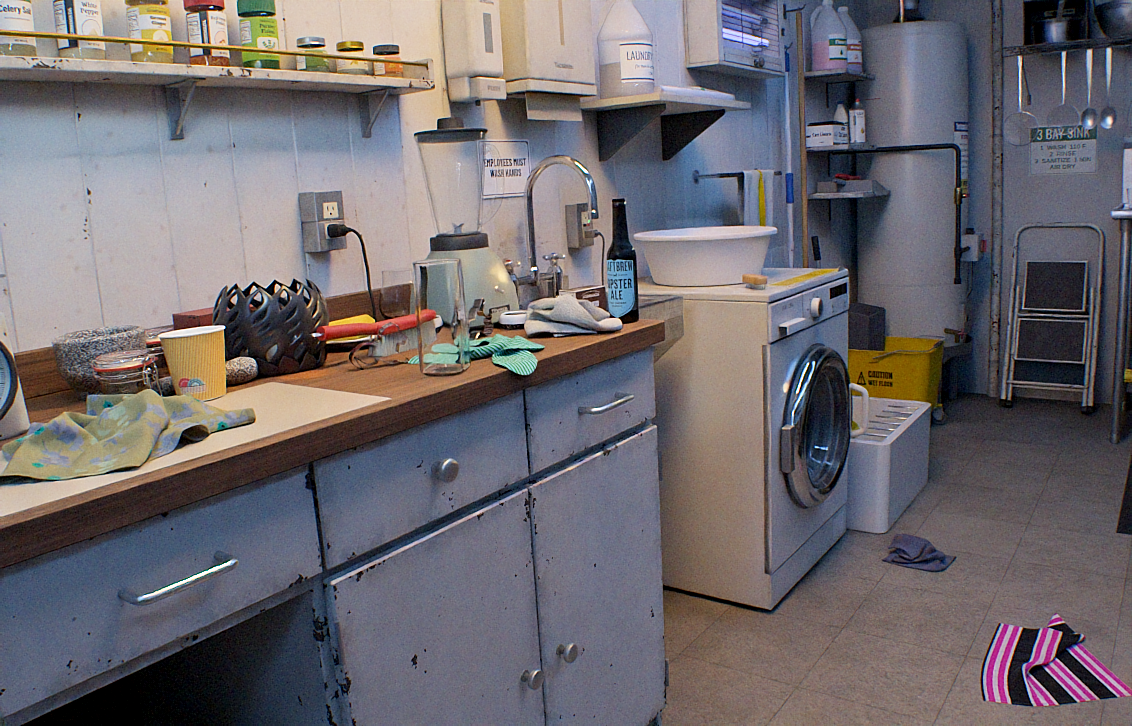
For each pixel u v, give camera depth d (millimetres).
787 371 2254
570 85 2165
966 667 1960
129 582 843
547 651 1421
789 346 2255
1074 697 1798
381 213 1846
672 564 2442
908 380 3622
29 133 1265
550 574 1414
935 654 2027
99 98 1347
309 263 1705
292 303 1311
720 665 2063
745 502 2269
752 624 2246
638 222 2670
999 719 1755
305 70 1587
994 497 2974
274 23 1501
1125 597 2203
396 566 1137
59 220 1312
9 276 1257
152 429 929
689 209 2924
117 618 834
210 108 1508
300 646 1093
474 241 1637
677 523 2407
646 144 2682
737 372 2215
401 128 1875
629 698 1646
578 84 2192
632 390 1583
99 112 1349
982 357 4322
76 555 798
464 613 1251
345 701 1082
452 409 1184
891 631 2152
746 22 3171
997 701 1815
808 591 2404
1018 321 4039
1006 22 3964
